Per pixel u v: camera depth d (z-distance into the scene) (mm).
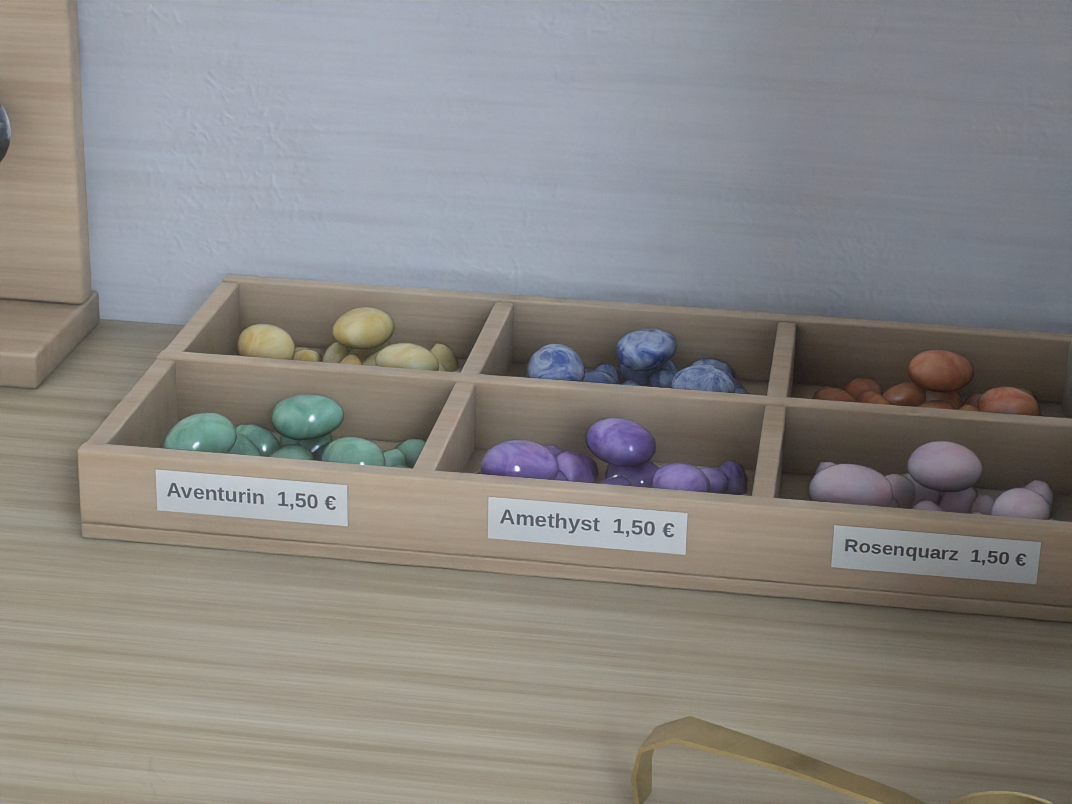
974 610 802
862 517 796
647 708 737
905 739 723
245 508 829
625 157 1000
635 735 721
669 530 808
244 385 918
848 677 759
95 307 1044
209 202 1036
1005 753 716
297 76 1008
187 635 776
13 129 1001
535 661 765
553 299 993
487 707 735
